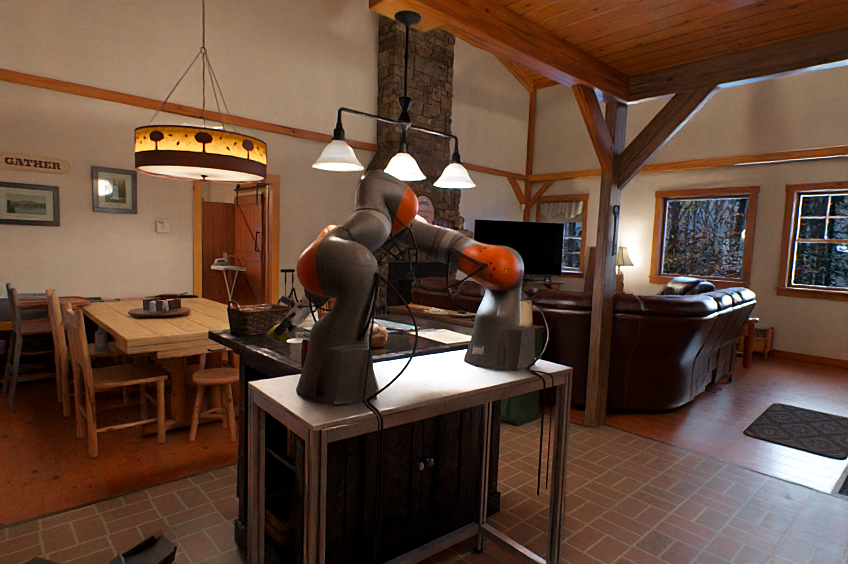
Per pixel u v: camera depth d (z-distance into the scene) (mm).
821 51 2804
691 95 3324
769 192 6756
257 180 4056
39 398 4043
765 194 6790
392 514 2064
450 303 4914
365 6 6817
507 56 2837
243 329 2251
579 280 8917
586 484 2905
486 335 1805
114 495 2587
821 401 4766
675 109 3402
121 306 4165
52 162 4641
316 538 1210
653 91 3496
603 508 2641
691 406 4462
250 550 1535
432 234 1906
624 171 3681
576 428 3808
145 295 5291
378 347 2113
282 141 6178
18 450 3079
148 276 5294
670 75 3408
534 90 9406
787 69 2922
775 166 6696
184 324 3431
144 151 3316
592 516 2558
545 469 3082
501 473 3006
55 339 3901
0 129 4387
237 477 2611
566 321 4029
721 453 3430
